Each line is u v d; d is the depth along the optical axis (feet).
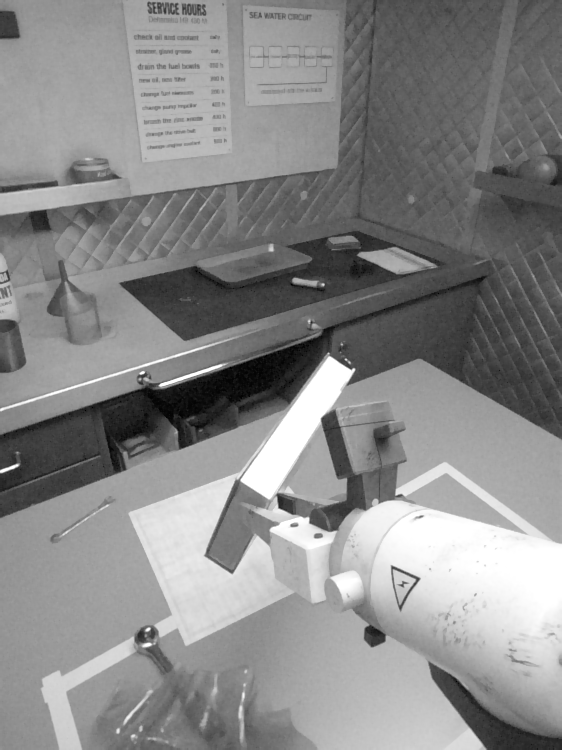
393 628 0.891
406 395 4.136
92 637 2.420
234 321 4.219
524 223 5.054
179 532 2.949
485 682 0.716
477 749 2.037
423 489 3.253
